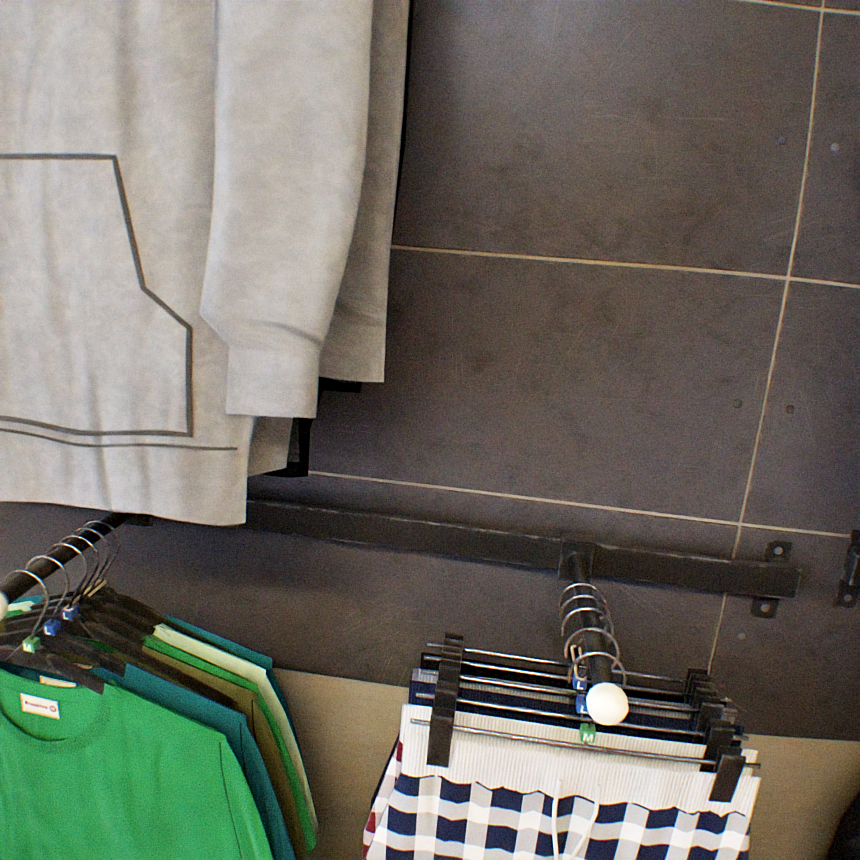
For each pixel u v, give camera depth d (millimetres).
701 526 826
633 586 855
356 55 453
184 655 763
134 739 692
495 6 725
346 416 853
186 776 696
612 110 734
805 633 839
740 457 801
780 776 893
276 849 750
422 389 832
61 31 478
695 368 785
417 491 864
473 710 726
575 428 818
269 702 793
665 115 728
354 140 474
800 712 864
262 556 913
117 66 481
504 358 810
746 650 854
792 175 724
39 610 780
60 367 542
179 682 751
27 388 552
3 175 513
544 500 847
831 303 749
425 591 894
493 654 766
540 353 803
